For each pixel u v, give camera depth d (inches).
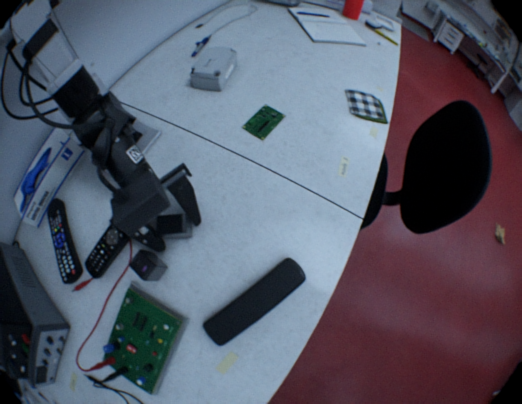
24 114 10.87
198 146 16.75
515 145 66.96
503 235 45.48
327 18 24.04
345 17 26.30
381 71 20.85
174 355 11.55
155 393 10.09
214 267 13.65
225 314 11.89
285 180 15.72
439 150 18.48
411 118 63.66
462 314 40.24
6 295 6.79
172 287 13.15
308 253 13.95
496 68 71.44
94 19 12.23
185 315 12.54
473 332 37.07
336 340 41.46
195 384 10.86
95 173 16.08
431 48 90.11
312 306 12.78
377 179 30.48
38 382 6.04
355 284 45.81
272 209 14.98
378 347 40.11
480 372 28.51
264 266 13.69
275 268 12.86
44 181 13.26
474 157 12.81
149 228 12.43
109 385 10.09
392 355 38.94
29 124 12.02
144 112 18.45
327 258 13.82
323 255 13.89
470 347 35.16
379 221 50.90
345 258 13.80
